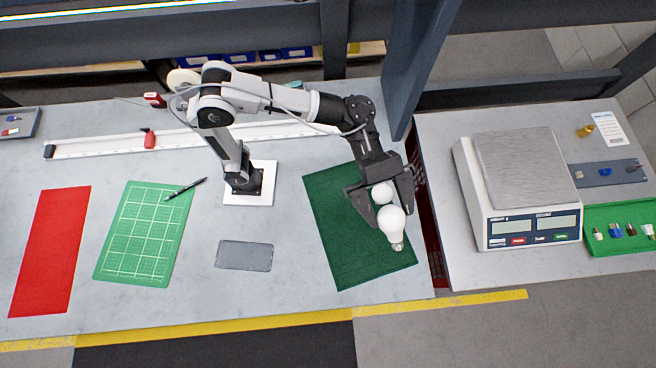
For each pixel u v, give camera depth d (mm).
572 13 1099
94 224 831
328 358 1488
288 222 830
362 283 768
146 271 782
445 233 816
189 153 909
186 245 809
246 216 837
